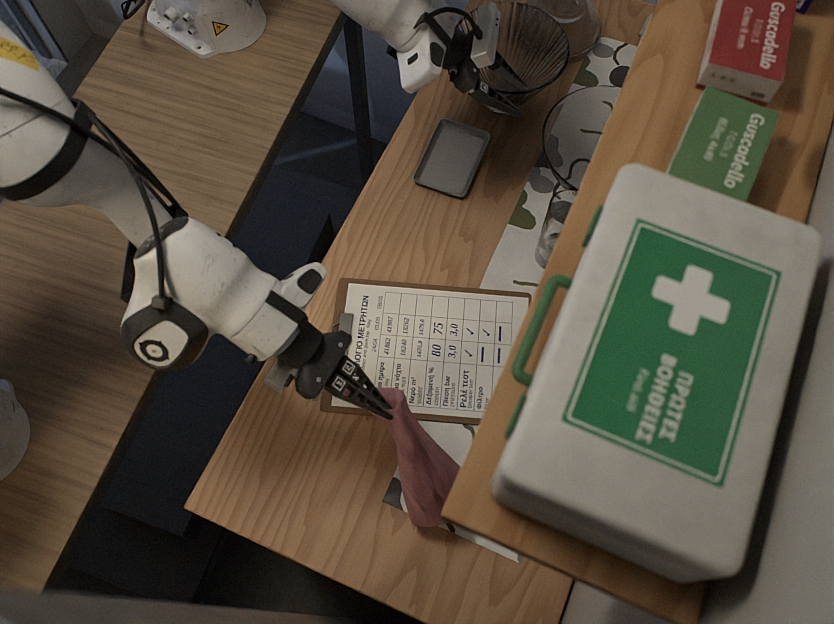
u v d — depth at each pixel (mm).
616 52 1385
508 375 576
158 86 1286
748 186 609
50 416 1047
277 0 1372
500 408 565
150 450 1677
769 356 490
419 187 1257
